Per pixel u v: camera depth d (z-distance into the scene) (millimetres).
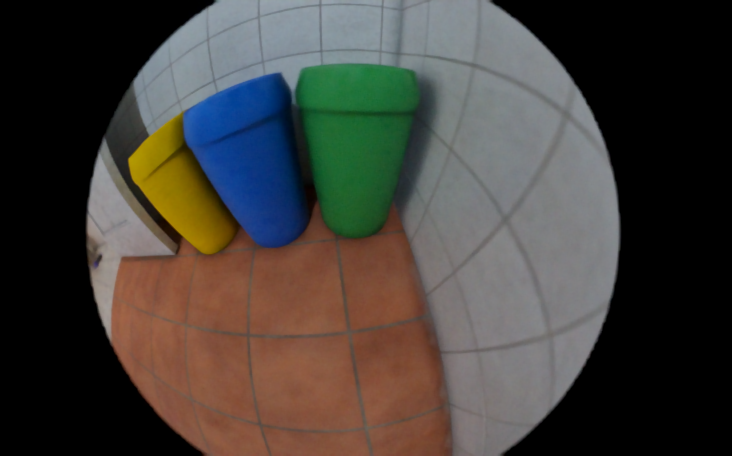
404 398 263
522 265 136
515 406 71
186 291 377
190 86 220
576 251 61
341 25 217
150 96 142
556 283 84
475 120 171
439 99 230
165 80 143
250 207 334
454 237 278
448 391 252
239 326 347
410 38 216
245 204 324
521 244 138
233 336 329
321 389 279
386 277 438
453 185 261
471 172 212
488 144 163
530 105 78
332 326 368
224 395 224
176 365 225
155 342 237
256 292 405
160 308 318
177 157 225
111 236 238
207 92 266
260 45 219
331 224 482
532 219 119
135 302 287
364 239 503
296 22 189
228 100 164
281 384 277
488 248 196
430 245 369
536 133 87
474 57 113
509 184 146
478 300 215
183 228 332
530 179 114
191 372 233
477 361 192
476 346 204
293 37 226
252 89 177
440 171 292
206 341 305
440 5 80
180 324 311
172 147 200
